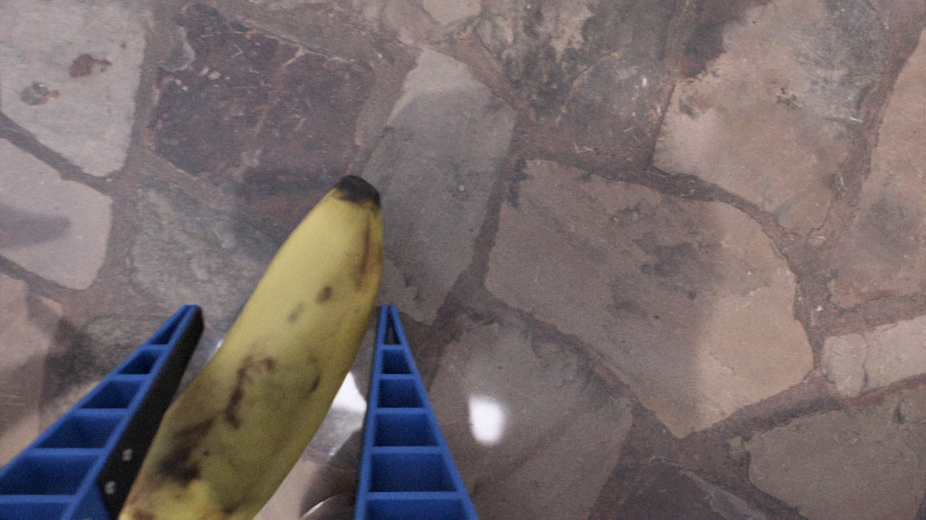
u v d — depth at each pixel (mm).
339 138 286
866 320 292
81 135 285
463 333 292
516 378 294
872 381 294
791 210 288
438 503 132
